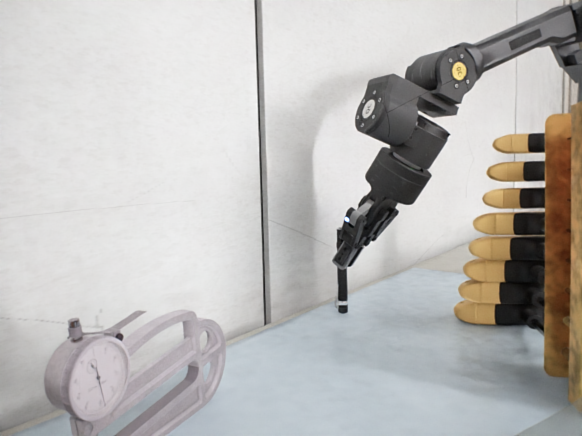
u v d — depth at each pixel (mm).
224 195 668
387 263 1024
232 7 661
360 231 676
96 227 531
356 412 467
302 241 803
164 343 607
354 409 473
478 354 592
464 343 626
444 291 857
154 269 589
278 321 724
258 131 729
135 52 555
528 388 504
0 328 462
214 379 504
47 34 480
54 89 489
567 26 721
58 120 494
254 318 726
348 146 890
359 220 656
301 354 604
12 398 473
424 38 1096
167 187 597
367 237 732
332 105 846
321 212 839
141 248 574
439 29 1152
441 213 1217
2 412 466
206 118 637
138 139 564
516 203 584
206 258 650
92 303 532
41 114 481
